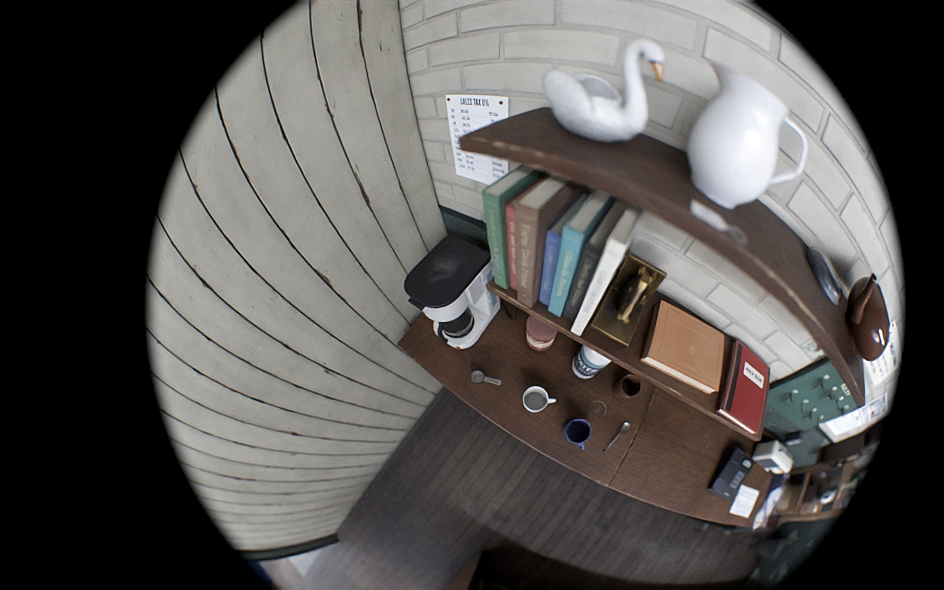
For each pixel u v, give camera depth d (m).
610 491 1.236
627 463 0.641
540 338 0.752
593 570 0.872
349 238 0.528
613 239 0.245
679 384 0.403
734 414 0.337
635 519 1.091
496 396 0.772
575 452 0.673
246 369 0.300
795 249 0.165
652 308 0.495
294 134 0.226
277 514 0.314
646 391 0.773
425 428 1.462
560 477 1.312
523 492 1.256
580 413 0.742
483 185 0.594
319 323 0.539
